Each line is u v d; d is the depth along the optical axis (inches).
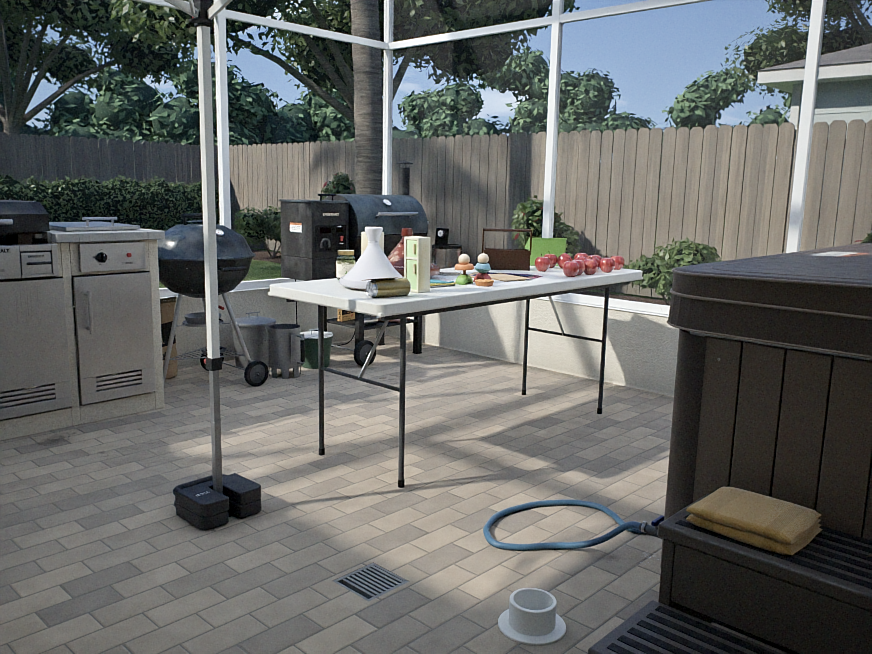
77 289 137.13
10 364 130.72
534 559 93.79
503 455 130.20
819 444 71.04
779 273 74.61
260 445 132.57
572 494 114.12
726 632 65.83
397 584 87.29
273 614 80.58
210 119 95.45
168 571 89.00
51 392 136.40
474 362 199.39
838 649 60.15
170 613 80.35
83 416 141.96
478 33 197.73
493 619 80.53
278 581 87.29
